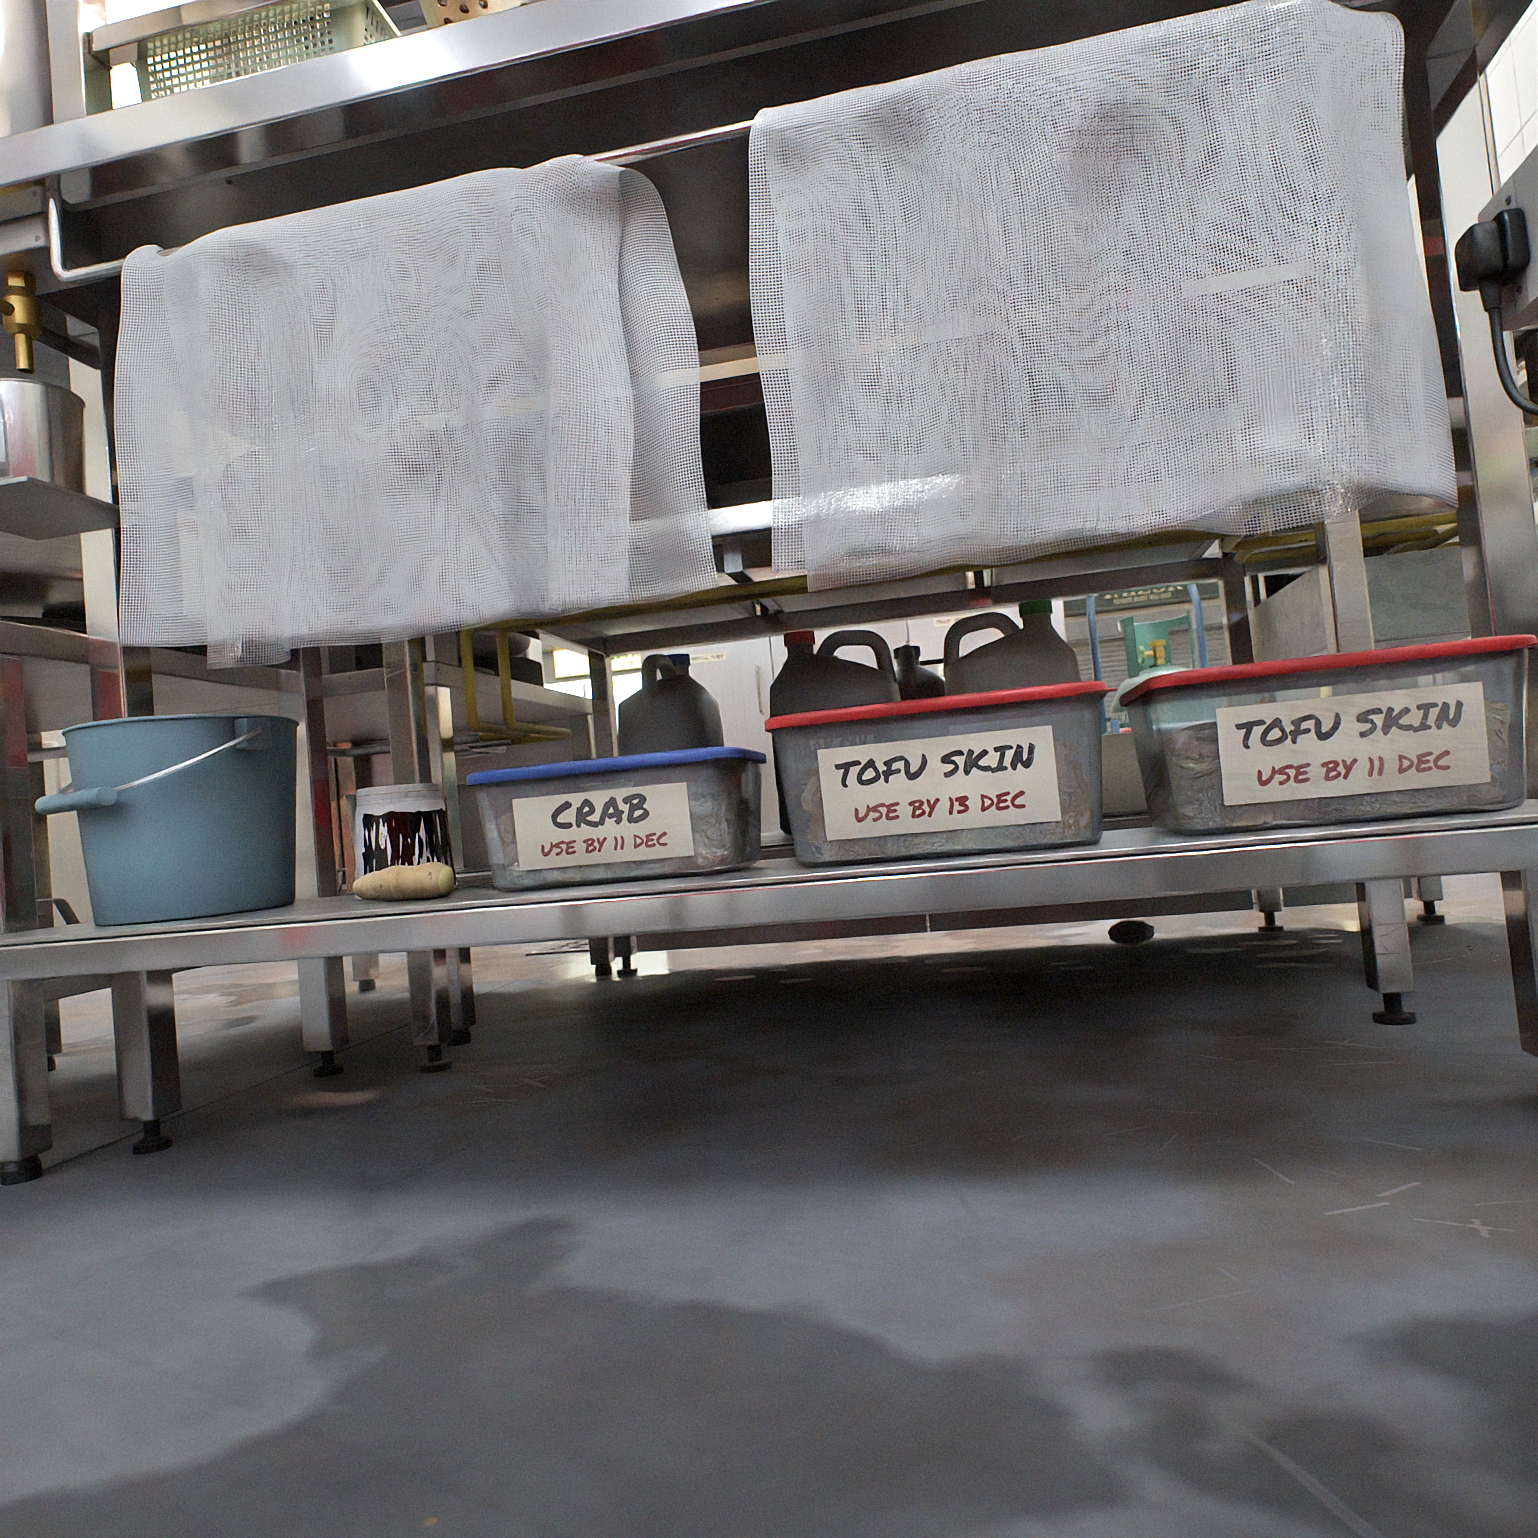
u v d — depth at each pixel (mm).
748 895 673
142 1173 934
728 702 3301
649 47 717
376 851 870
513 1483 436
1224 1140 762
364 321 731
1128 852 629
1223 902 1725
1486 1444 403
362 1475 452
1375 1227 599
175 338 766
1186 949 1606
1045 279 677
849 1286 587
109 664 1014
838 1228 669
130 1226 797
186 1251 734
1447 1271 540
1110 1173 719
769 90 810
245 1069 1358
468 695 1334
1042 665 1424
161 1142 1004
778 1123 907
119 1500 450
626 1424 472
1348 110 650
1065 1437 433
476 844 1550
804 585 1258
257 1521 427
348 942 726
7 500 825
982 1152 785
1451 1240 574
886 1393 477
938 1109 904
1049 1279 573
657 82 790
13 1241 787
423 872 780
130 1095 998
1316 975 1319
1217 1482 396
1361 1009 1119
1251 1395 449
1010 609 3143
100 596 1017
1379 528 1257
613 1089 1077
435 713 1398
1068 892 635
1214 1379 464
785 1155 821
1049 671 1423
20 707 977
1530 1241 564
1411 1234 586
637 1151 865
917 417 660
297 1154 948
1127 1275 569
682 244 1015
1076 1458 418
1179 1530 373
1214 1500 387
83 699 1264
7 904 945
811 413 705
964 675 1441
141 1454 484
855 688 1466
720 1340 540
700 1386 498
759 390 1180
